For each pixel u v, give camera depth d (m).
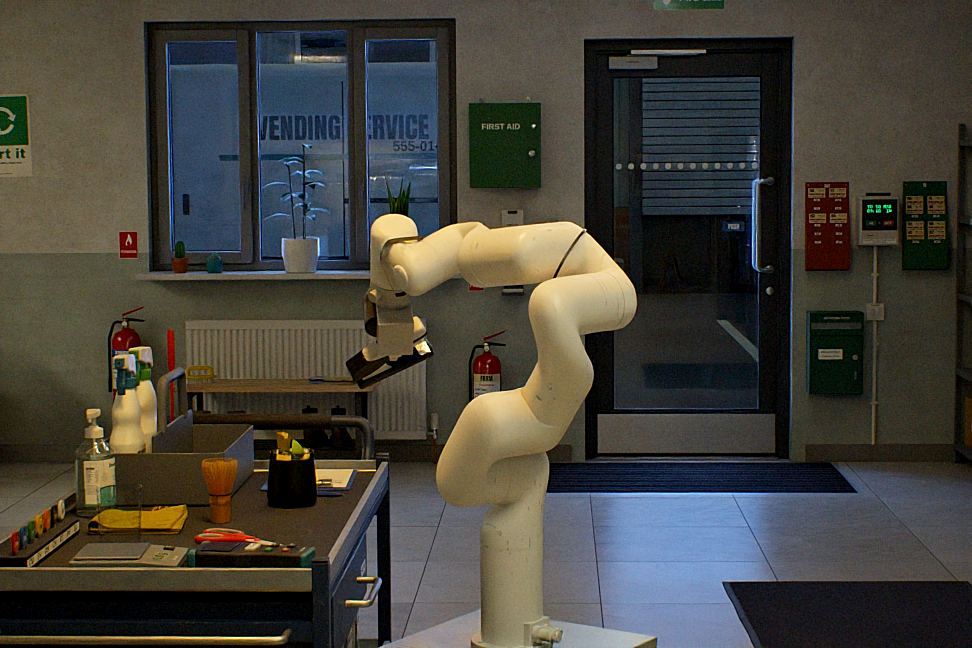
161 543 2.876
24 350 9.333
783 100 9.147
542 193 9.153
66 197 9.257
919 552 7.067
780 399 9.274
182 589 2.611
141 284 9.278
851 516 7.786
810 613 6.102
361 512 3.049
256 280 9.251
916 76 9.025
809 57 9.040
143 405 3.334
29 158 9.247
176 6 9.152
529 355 9.224
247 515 3.099
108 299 9.292
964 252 9.088
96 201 9.252
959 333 9.096
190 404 8.833
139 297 9.284
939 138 9.046
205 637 2.565
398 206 9.053
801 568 6.805
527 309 9.205
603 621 6.047
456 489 2.626
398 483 8.668
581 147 9.125
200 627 2.615
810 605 6.211
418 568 6.856
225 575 2.606
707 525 7.617
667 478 8.750
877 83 9.036
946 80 9.020
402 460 9.285
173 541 2.891
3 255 9.296
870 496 8.242
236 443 3.309
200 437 3.522
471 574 6.748
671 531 7.500
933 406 9.159
